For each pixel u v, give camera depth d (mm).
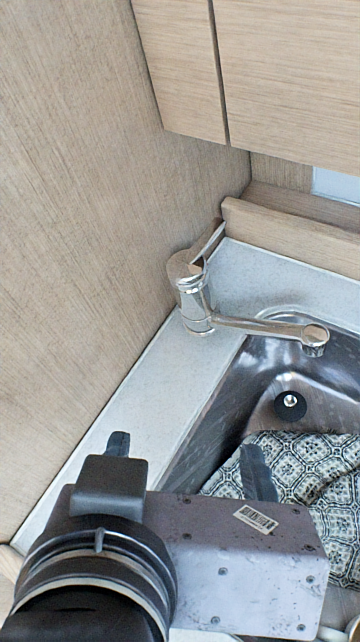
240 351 648
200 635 475
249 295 679
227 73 412
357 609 604
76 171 430
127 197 507
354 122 384
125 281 562
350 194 680
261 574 212
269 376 776
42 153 391
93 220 474
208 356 639
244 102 427
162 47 428
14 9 327
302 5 334
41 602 175
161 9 397
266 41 369
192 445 608
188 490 651
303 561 211
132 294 586
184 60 426
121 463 231
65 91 388
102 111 430
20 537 559
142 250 568
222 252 731
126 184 497
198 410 608
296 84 385
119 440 316
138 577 185
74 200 441
